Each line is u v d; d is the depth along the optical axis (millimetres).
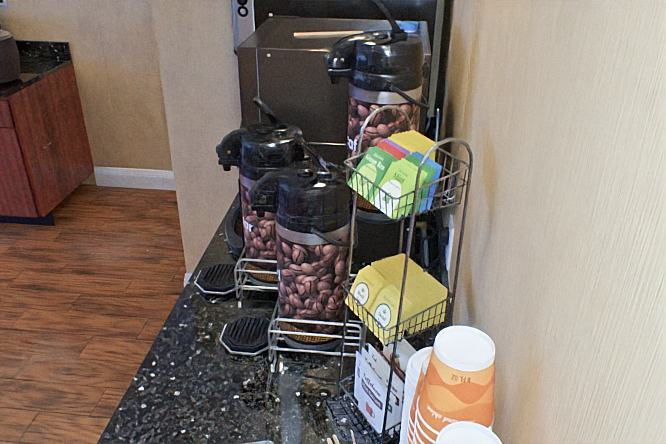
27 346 2672
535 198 630
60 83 3583
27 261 3272
